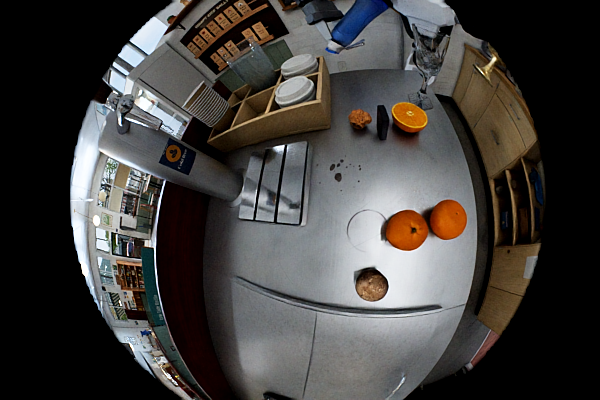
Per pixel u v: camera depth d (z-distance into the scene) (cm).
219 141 32.3
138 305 136.4
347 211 21.9
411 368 7.1
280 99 23.0
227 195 27.7
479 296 38.0
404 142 20.9
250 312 21.2
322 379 12.0
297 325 17.8
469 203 13.8
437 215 13.2
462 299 9.7
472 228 12.7
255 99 30.8
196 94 19.4
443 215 12.3
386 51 69.1
